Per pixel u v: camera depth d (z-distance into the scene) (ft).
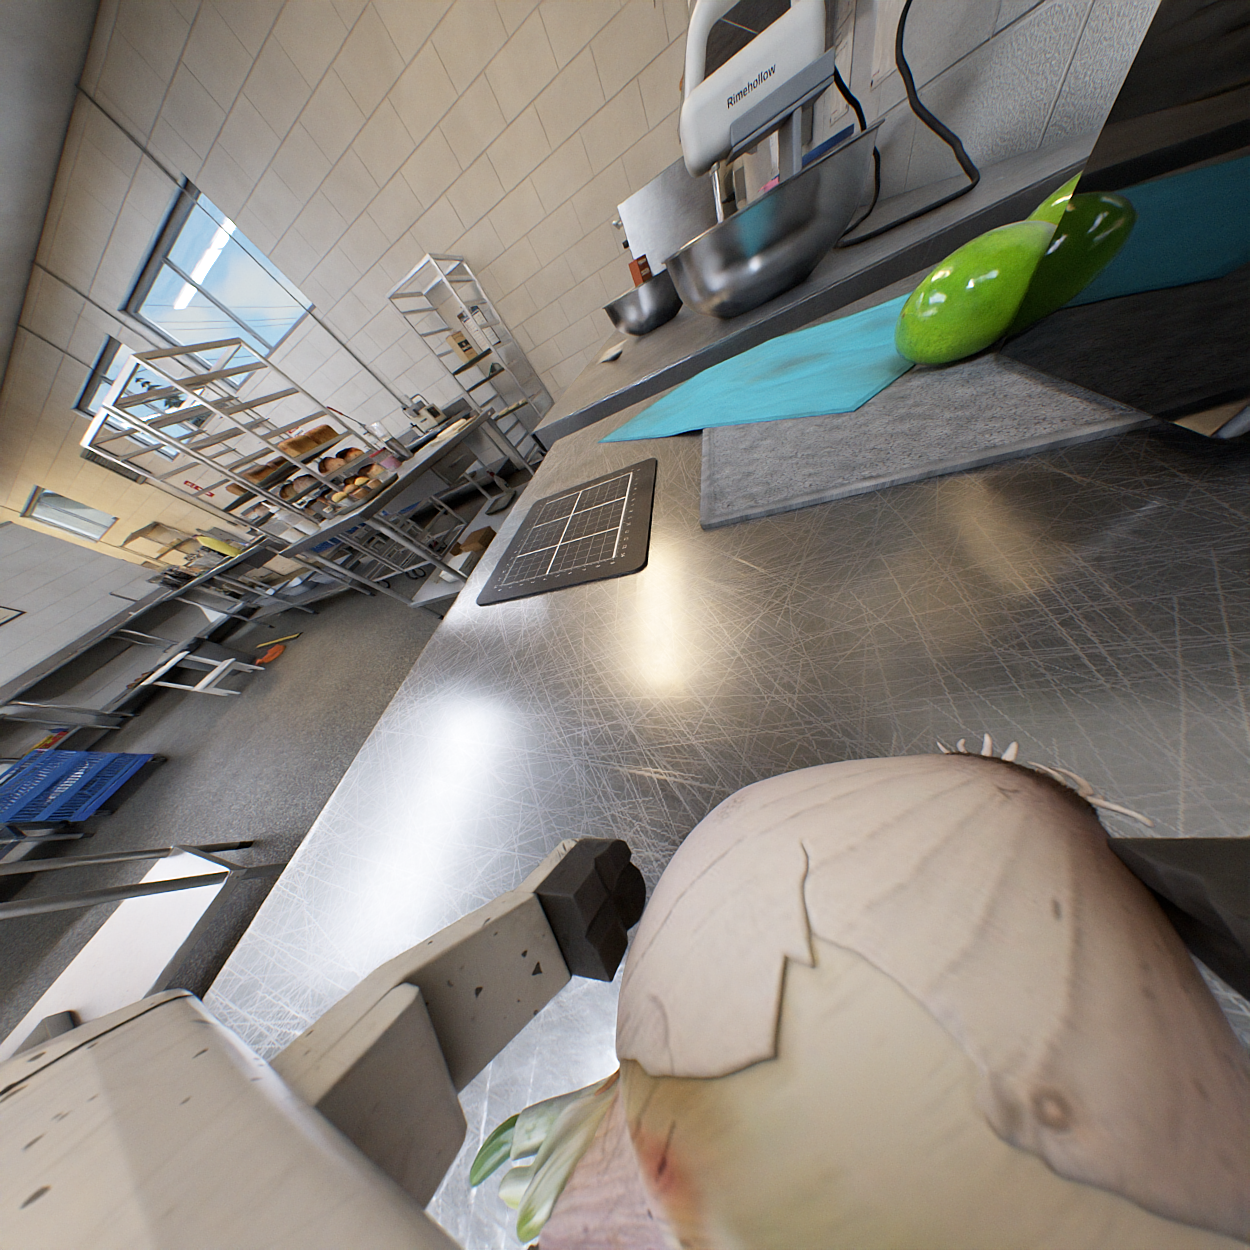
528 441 12.409
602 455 1.064
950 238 1.084
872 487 0.438
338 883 0.381
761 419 0.703
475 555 6.305
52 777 6.907
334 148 6.724
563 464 1.190
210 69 6.019
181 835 5.652
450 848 0.351
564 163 6.751
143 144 6.795
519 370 10.246
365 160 6.839
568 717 0.402
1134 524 0.284
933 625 0.297
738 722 0.312
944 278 0.447
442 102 6.202
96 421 5.415
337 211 7.488
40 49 5.614
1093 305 0.346
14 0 5.072
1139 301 0.307
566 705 0.417
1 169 6.652
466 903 0.306
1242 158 0.237
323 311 9.154
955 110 1.552
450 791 0.402
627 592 0.521
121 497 16.204
